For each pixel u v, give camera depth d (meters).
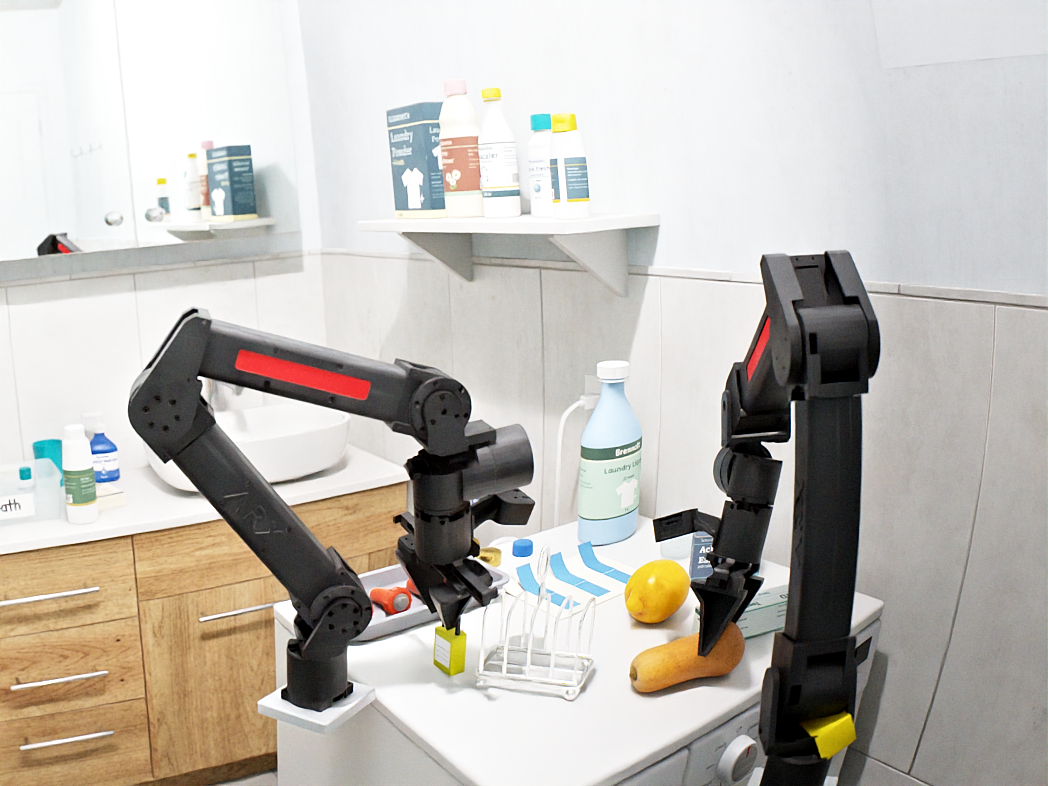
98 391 2.288
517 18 1.510
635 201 1.288
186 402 0.829
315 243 2.403
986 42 0.625
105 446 2.205
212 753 1.973
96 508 1.923
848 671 0.488
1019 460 0.615
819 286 0.600
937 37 0.697
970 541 0.680
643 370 1.296
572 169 1.218
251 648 1.976
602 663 0.855
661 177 1.224
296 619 0.919
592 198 1.389
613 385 1.171
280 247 2.381
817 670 0.505
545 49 1.450
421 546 0.875
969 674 0.644
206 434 0.847
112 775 1.921
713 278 1.132
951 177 0.711
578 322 1.449
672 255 1.220
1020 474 0.612
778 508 1.014
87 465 1.904
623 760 0.672
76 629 1.882
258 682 1.986
